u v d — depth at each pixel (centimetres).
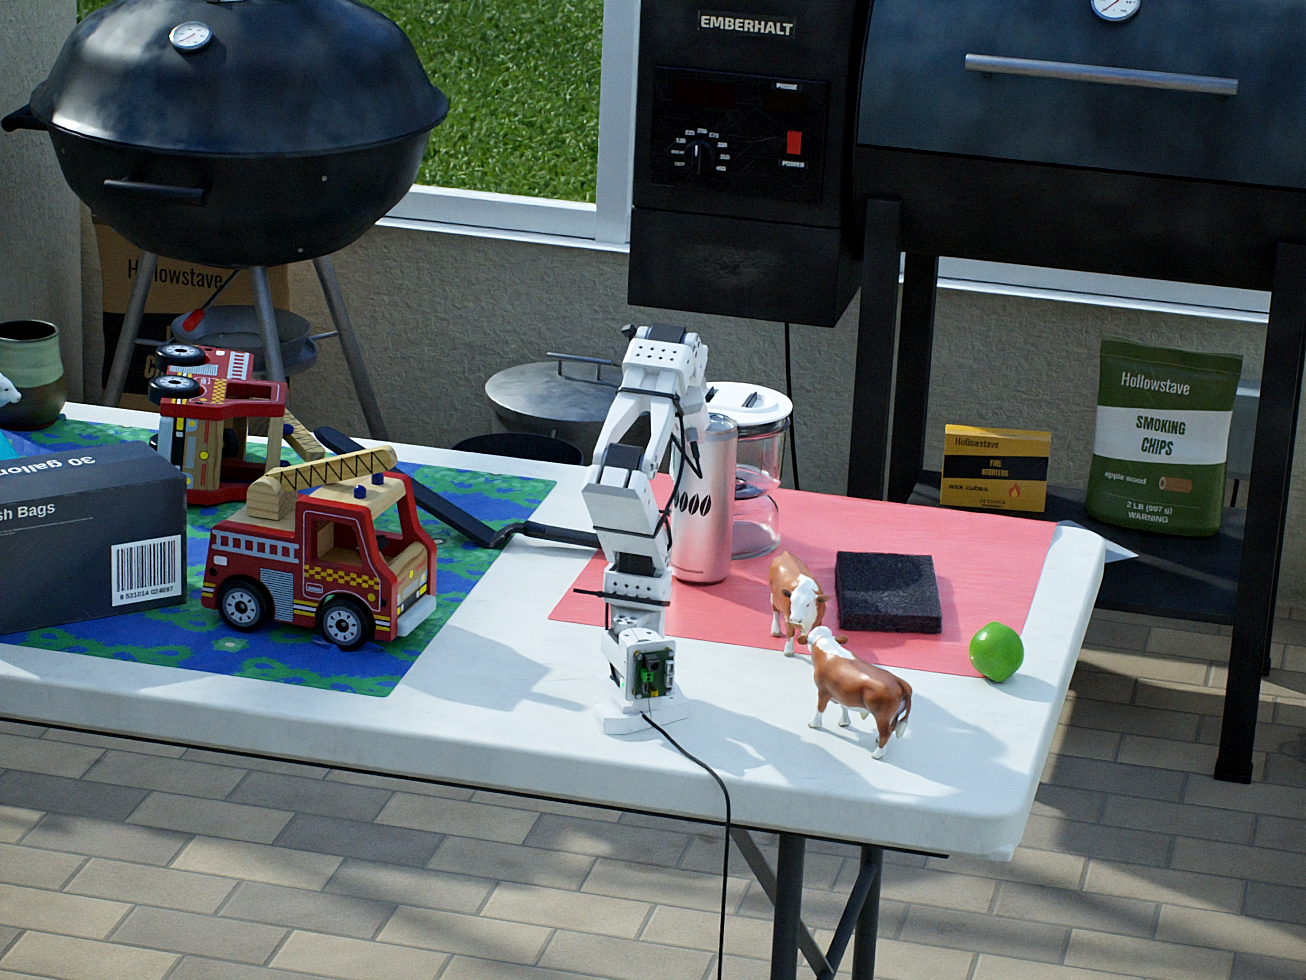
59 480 296.4
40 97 470.6
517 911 407.0
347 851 420.1
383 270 527.0
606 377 502.6
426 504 319.0
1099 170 457.9
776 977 289.1
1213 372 463.6
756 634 302.4
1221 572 457.5
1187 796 445.8
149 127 452.5
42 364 341.9
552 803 435.5
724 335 517.2
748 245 446.7
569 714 284.5
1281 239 425.7
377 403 535.1
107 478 297.4
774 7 434.9
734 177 443.1
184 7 460.8
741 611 307.3
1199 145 421.5
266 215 458.1
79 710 286.7
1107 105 423.3
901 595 307.7
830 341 513.4
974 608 310.4
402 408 534.3
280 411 325.2
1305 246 423.7
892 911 411.3
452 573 312.9
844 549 323.0
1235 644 443.9
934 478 487.6
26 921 399.3
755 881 417.2
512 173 719.0
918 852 277.9
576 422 489.7
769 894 315.3
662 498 333.8
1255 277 434.1
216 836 422.4
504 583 311.4
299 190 457.2
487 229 523.3
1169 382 465.4
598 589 310.8
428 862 418.2
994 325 506.3
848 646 300.7
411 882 413.0
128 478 297.6
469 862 418.7
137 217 461.4
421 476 336.9
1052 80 424.6
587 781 277.4
